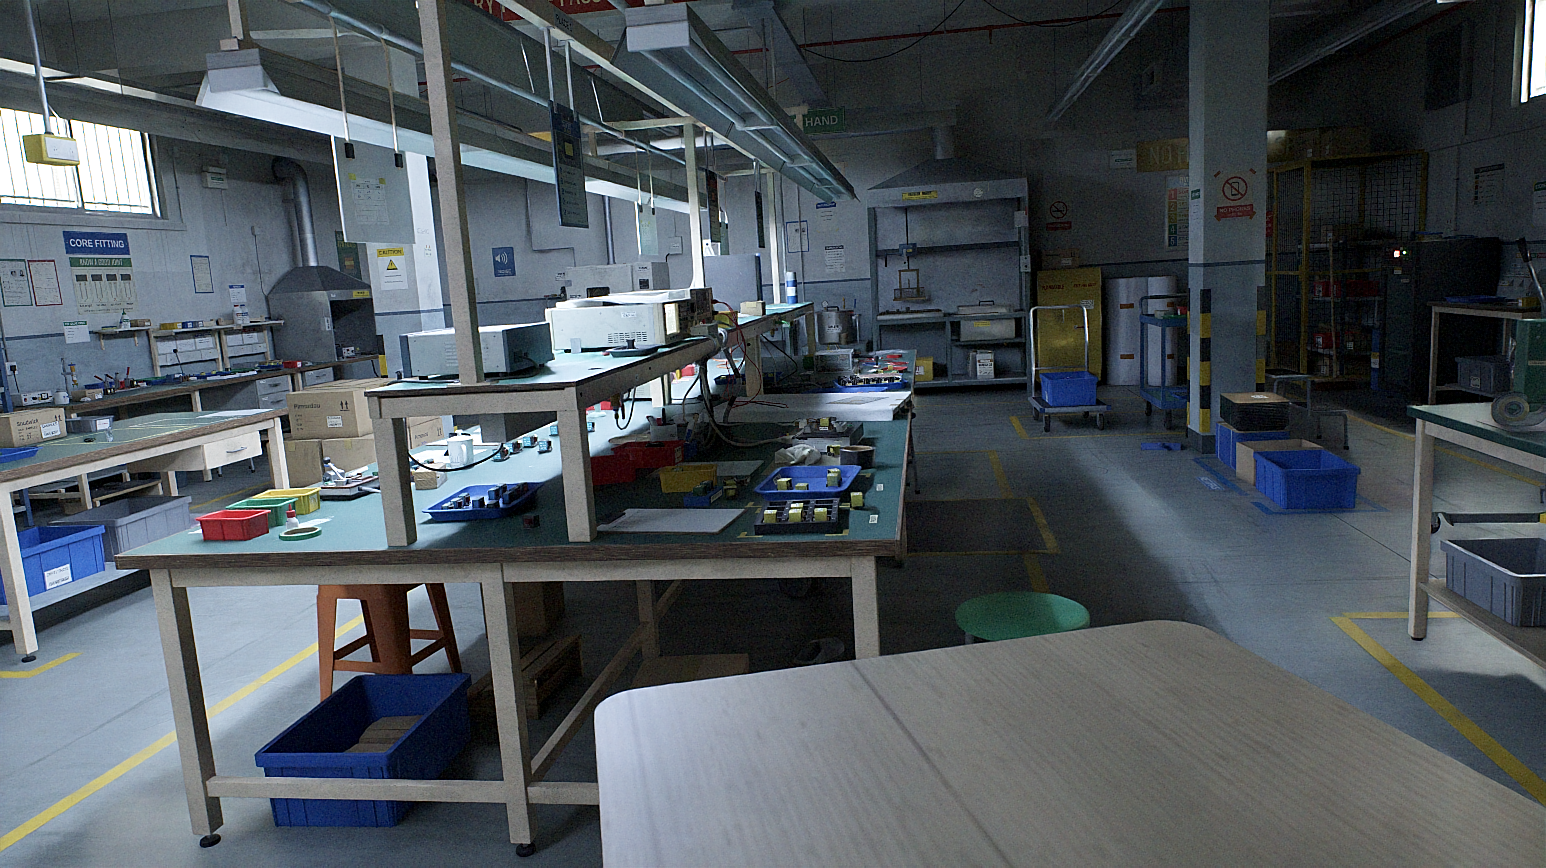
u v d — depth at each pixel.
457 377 2.432
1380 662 3.154
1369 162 9.561
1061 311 10.007
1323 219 10.007
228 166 9.245
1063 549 4.588
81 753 3.089
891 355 6.177
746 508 2.435
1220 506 5.173
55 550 4.287
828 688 1.227
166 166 8.485
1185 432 7.317
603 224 11.090
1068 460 6.580
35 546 4.179
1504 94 7.483
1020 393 10.014
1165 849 0.854
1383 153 8.672
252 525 2.442
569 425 2.170
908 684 1.224
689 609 4.080
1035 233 10.433
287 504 2.592
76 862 2.471
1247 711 1.097
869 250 10.025
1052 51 10.121
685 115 4.323
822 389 4.580
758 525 2.178
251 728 3.194
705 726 1.144
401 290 7.460
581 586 4.486
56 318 7.357
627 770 1.052
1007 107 10.271
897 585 4.220
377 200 2.411
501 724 2.320
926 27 9.204
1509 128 7.366
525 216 11.205
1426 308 7.659
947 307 10.637
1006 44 10.144
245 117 8.742
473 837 2.471
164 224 8.383
